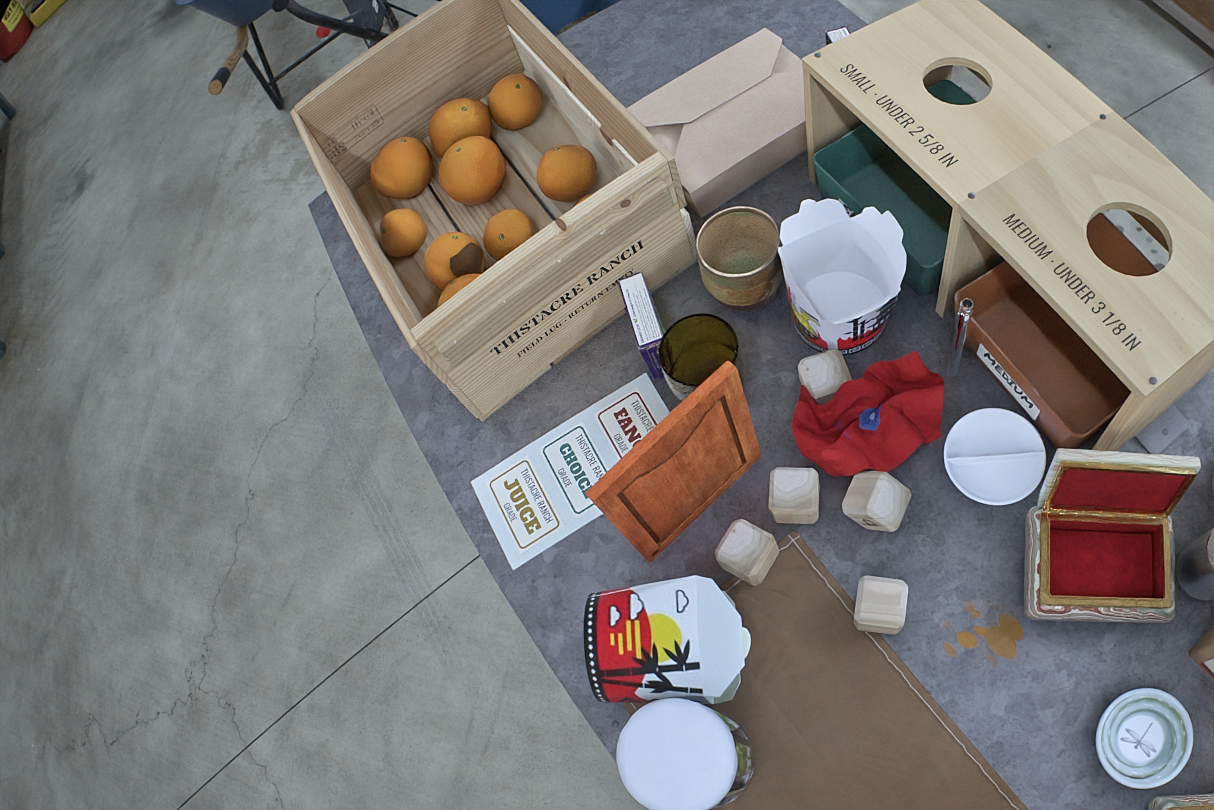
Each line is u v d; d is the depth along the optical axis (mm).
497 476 859
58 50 2328
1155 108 2160
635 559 840
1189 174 2088
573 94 907
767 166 976
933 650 824
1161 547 815
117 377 1782
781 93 947
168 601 1595
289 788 1486
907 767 786
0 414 1718
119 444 1717
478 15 908
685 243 910
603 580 832
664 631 728
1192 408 920
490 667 1616
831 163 950
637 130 795
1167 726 797
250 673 1562
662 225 855
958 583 847
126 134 2097
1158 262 1990
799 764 782
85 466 1688
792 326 930
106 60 2259
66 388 1762
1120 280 734
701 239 881
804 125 951
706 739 640
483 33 937
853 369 917
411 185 930
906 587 802
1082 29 2251
